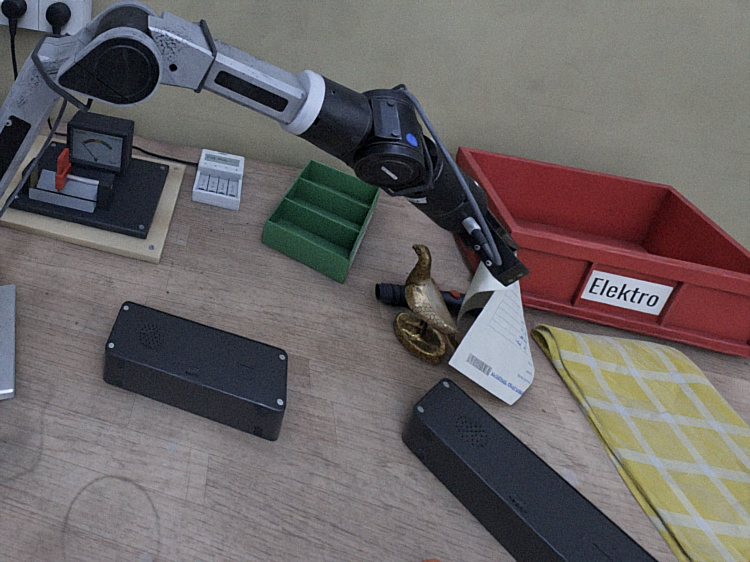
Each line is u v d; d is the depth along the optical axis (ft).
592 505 1.425
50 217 2.438
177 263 2.292
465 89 2.742
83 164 2.742
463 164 2.623
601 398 1.845
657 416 1.806
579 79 2.601
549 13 2.538
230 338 1.812
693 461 1.675
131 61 1.288
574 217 2.652
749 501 1.580
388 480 1.563
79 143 2.743
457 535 1.449
